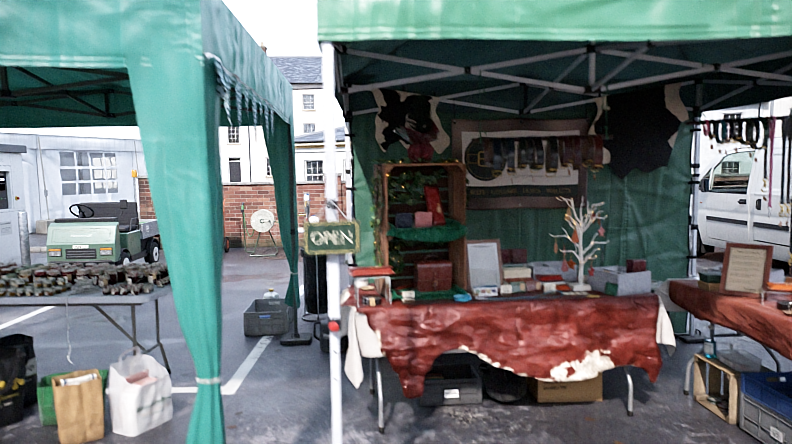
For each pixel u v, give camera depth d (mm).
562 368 3552
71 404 3423
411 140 3654
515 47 4534
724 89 4827
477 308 3459
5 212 9109
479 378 3897
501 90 5067
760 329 3167
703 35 2093
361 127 5007
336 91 3783
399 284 3879
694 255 5240
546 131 5052
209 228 2305
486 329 3474
